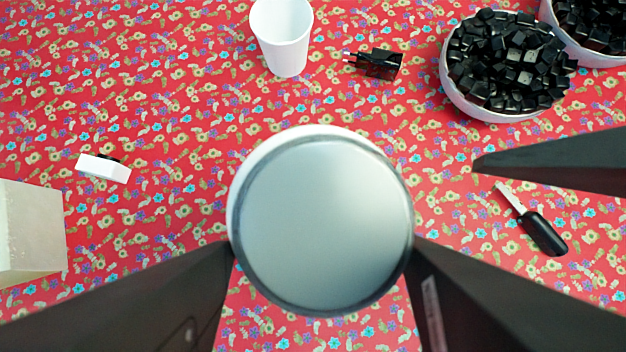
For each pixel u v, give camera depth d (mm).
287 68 452
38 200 400
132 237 427
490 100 394
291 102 471
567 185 121
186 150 456
